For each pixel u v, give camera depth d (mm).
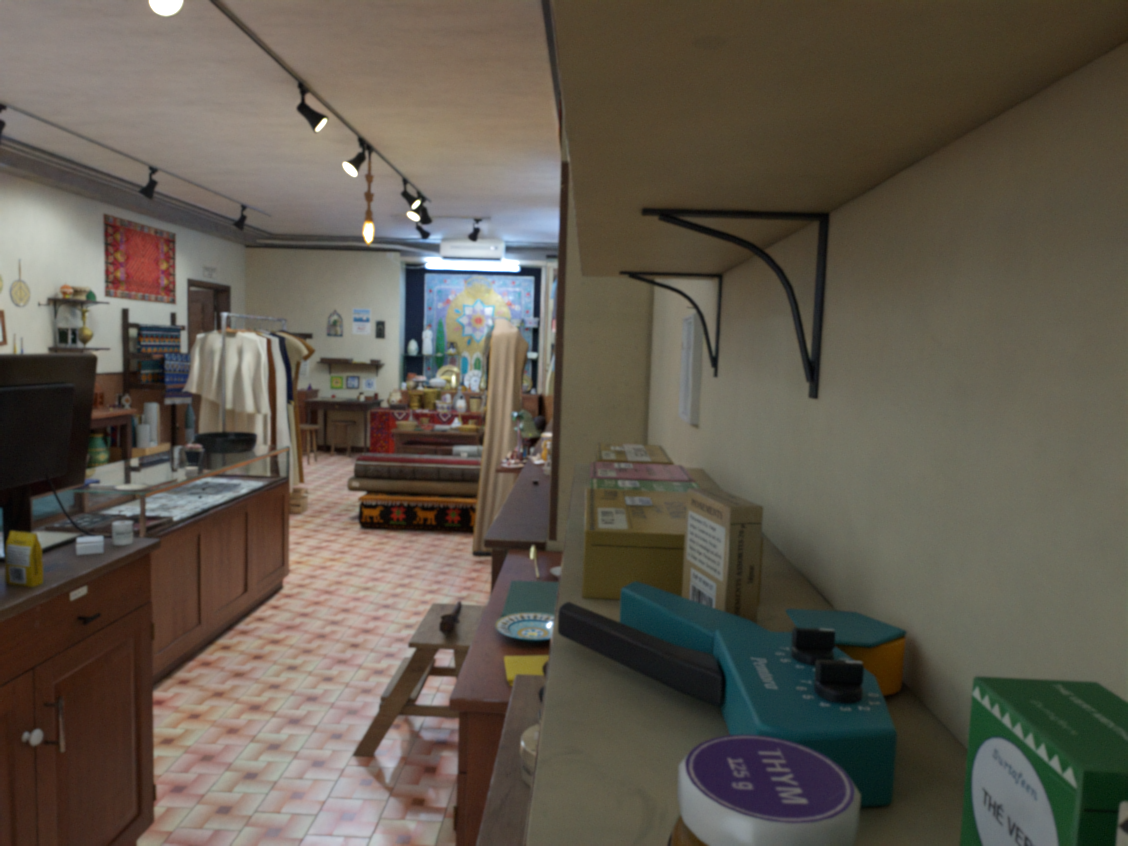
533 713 1293
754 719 352
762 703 366
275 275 10524
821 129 430
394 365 10571
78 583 1883
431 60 3865
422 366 10854
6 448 1967
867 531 559
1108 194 310
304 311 10552
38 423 2069
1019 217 374
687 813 247
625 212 708
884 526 527
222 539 3915
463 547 5874
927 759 391
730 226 765
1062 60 321
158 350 8231
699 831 242
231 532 4012
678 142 466
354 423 10209
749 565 534
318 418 10668
